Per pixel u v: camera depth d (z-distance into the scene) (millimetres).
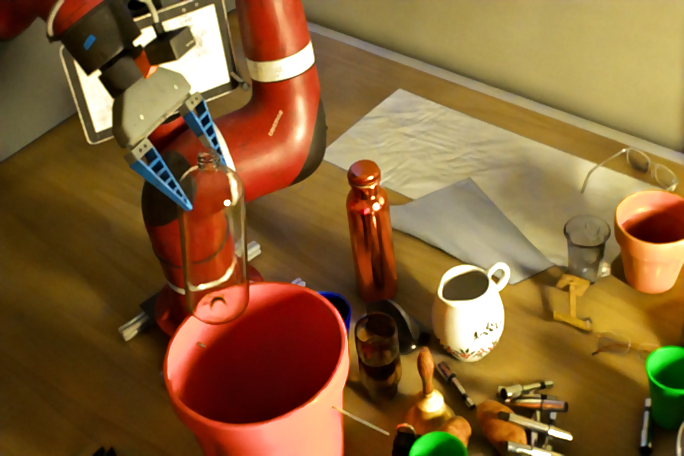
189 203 1158
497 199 1983
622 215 1744
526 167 2047
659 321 1695
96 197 2149
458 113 2218
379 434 1589
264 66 1509
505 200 1977
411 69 2377
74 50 1116
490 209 1960
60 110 2373
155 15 1087
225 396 1526
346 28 2546
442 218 1952
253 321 1495
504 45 2215
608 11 1983
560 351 1672
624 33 1985
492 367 1664
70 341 1830
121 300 1896
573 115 2162
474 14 2227
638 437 1526
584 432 1545
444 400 1624
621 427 1544
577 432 1546
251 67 1529
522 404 1563
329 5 2544
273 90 1525
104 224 2076
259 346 1520
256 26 1480
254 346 1518
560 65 2137
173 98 1178
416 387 1652
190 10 1477
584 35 2053
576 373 1633
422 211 1977
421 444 1442
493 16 2193
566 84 2153
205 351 1470
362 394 1654
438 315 1625
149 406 1691
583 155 2055
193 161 1505
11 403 1733
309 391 1551
